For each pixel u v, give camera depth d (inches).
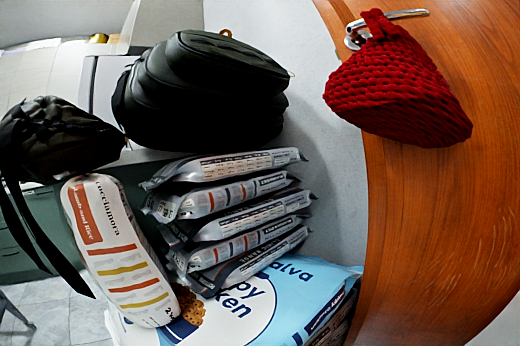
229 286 12.78
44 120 5.98
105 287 6.49
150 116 10.91
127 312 6.75
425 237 9.17
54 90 36.77
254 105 13.08
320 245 22.09
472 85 5.45
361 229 17.82
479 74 4.80
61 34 35.07
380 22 5.71
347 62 7.96
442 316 7.06
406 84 5.81
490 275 5.06
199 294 11.80
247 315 9.24
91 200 6.89
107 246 7.12
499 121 4.85
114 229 7.58
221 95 11.36
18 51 19.33
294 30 17.13
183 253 12.19
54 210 34.20
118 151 11.78
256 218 13.89
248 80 11.39
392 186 10.50
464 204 7.26
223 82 11.00
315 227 22.17
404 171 9.80
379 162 10.81
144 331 6.97
